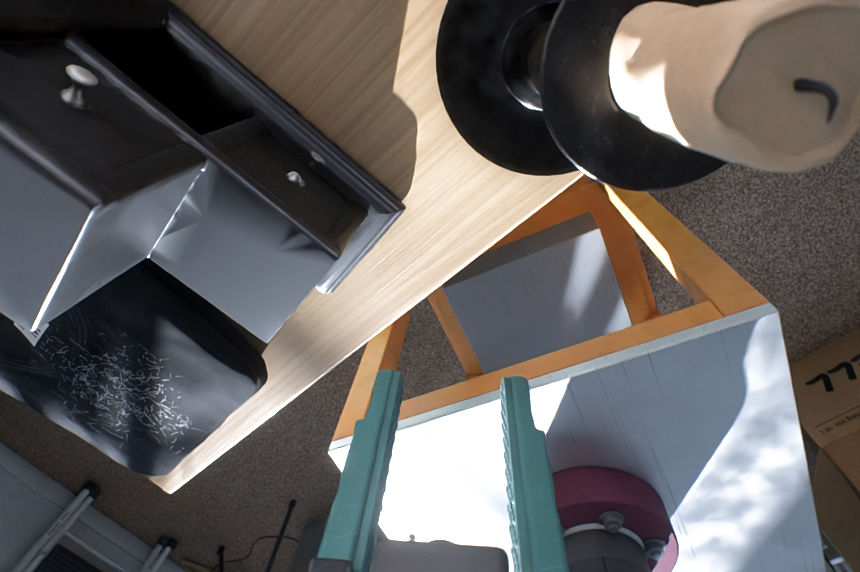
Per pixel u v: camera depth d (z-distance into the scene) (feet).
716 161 0.508
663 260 2.090
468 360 3.901
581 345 1.692
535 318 3.310
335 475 5.622
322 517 5.960
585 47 0.473
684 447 1.654
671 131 0.370
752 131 0.290
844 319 4.225
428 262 1.427
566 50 0.476
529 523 0.515
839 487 3.834
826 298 4.153
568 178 1.286
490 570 0.362
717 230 3.993
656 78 0.365
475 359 3.891
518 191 1.313
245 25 1.197
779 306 4.229
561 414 1.640
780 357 1.473
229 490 5.907
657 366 1.526
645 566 1.561
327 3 1.160
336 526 0.511
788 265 4.064
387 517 1.940
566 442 1.690
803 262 4.040
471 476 1.801
